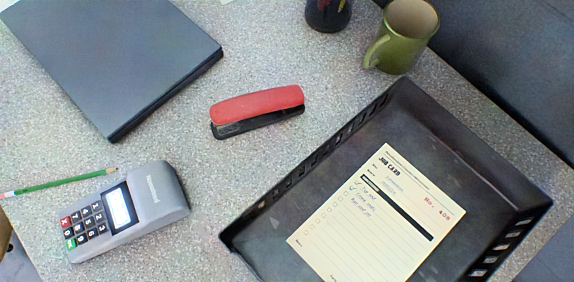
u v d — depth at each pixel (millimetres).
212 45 571
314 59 594
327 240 485
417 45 504
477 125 549
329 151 518
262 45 605
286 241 486
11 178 525
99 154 538
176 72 554
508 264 476
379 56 556
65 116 561
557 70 468
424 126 542
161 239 492
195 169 528
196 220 501
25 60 599
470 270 461
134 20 591
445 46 595
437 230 488
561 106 495
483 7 496
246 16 627
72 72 556
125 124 527
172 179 477
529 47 479
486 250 474
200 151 538
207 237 493
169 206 455
